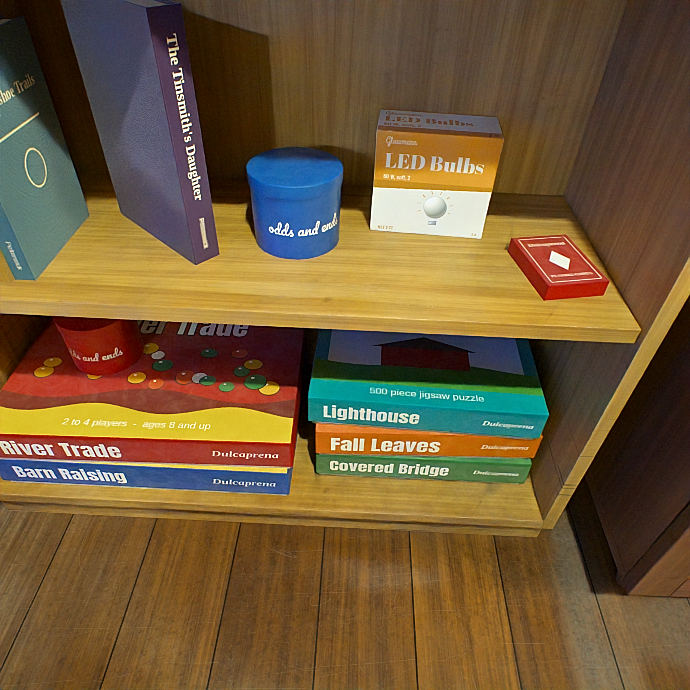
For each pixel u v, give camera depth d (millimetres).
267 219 542
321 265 559
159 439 653
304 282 535
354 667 650
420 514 719
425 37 582
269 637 672
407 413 657
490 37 580
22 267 513
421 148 546
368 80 614
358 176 694
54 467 701
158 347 776
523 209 666
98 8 442
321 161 552
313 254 567
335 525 784
